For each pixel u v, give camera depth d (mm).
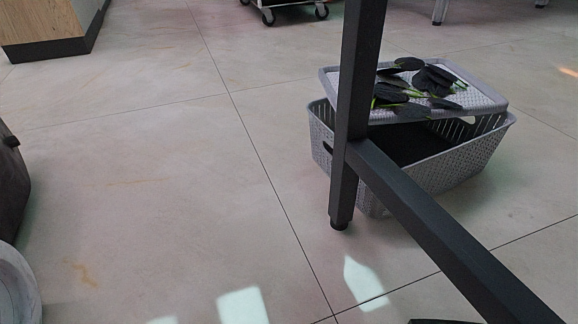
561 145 779
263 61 1263
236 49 1383
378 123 613
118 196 676
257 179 709
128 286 510
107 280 520
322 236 580
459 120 752
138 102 1015
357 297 487
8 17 1217
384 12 347
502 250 545
